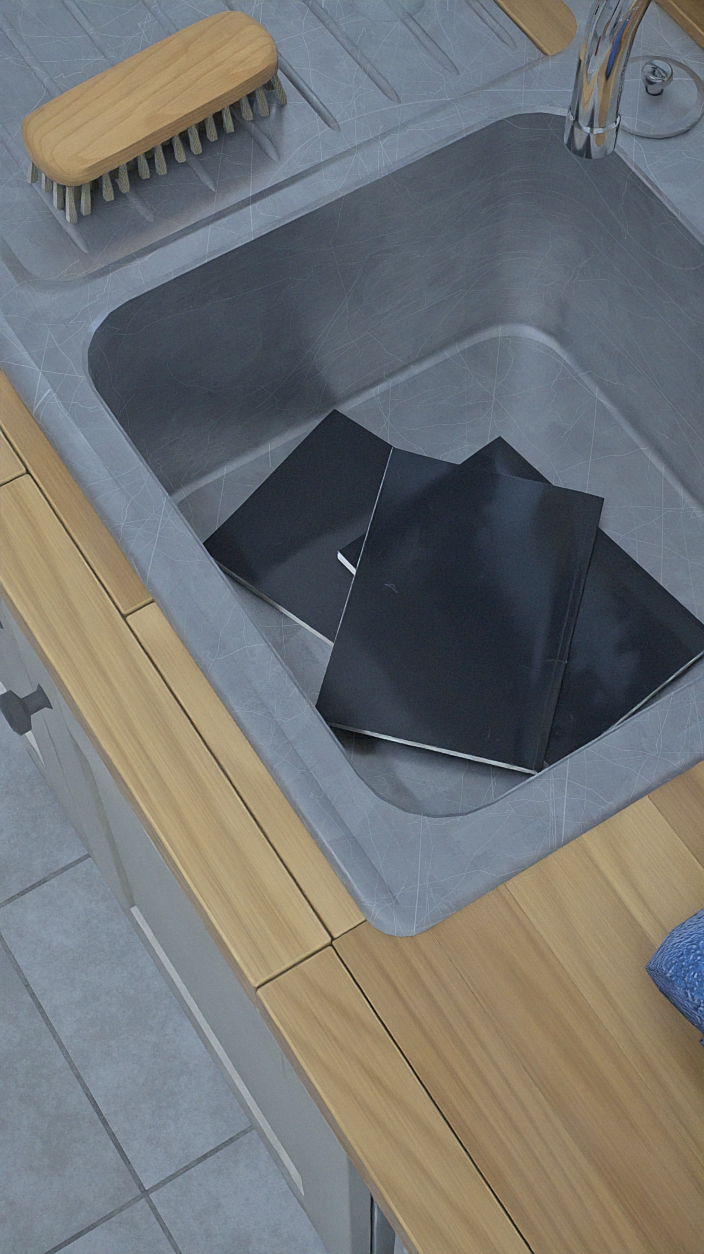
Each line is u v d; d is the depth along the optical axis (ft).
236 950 2.935
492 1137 2.791
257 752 3.095
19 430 3.416
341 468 4.129
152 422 3.885
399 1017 2.881
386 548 3.980
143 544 3.280
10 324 3.523
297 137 3.772
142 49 3.895
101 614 3.229
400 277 3.995
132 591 3.250
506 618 3.899
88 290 3.561
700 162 3.705
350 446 4.157
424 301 4.111
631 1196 2.747
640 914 2.958
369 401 4.238
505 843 3.007
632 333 4.008
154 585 3.241
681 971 2.788
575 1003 2.889
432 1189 2.754
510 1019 2.878
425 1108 2.812
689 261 3.683
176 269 3.586
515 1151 2.780
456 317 4.228
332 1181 4.010
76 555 3.286
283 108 3.811
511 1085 2.828
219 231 3.628
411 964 2.922
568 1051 2.853
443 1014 2.882
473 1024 2.874
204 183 3.713
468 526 4.009
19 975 5.999
